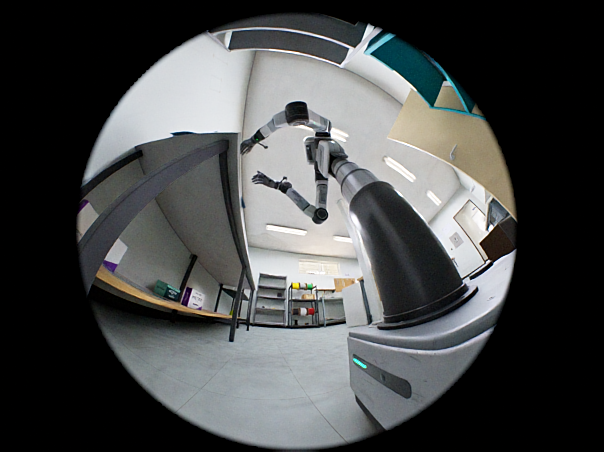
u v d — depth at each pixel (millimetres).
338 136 1676
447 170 1629
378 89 910
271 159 2066
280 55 627
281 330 2099
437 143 499
